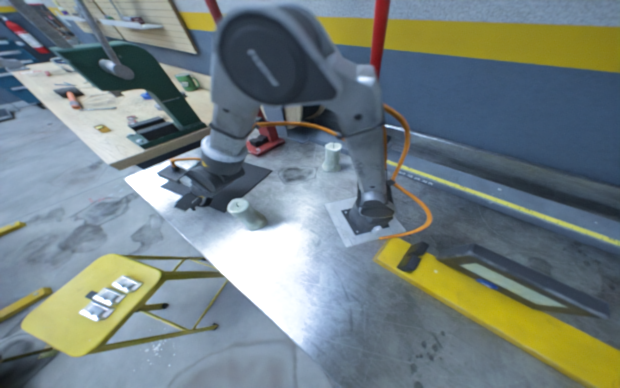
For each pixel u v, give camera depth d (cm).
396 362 26.8
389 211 29.6
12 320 97.4
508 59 34.0
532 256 37.4
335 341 28.5
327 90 12.1
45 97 102.6
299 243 40.0
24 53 245.7
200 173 27.0
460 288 30.7
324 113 68.9
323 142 63.8
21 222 138.1
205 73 98.4
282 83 11.9
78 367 84.7
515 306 28.8
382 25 27.0
